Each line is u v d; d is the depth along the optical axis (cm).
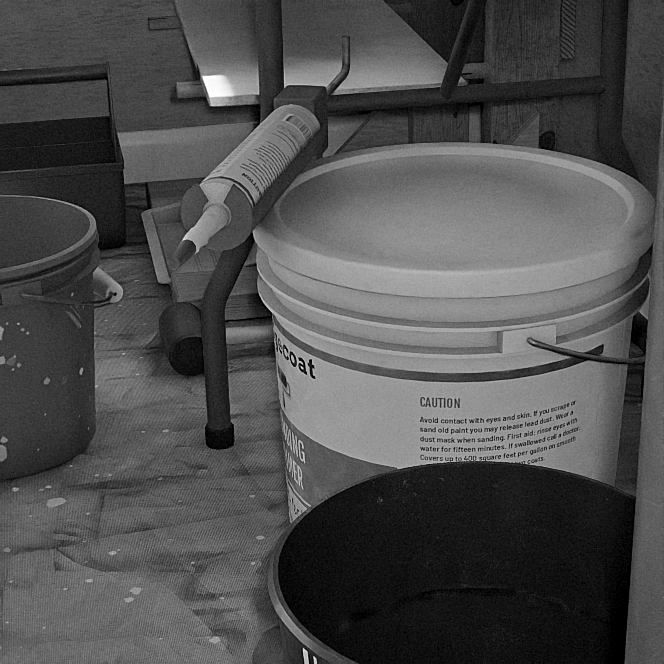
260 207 107.2
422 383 107.1
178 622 130.1
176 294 189.3
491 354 104.8
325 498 92.9
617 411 116.6
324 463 114.9
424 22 224.0
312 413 114.0
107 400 170.5
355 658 97.9
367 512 95.6
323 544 93.3
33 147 219.6
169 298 198.4
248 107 244.9
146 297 198.9
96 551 140.7
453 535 98.3
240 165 109.3
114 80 238.9
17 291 144.0
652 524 55.8
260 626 129.1
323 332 108.7
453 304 104.1
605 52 150.7
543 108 190.1
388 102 148.0
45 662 125.0
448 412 107.8
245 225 105.8
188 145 243.9
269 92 145.0
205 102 243.1
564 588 97.5
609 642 96.0
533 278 102.9
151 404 169.3
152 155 243.4
